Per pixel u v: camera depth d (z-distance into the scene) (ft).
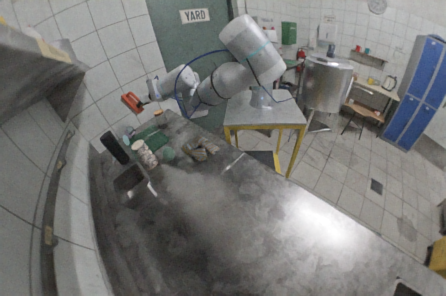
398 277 0.460
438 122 2.236
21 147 0.522
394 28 2.352
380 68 4.045
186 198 1.627
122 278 0.827
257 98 2.494
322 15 4.613
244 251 1.134
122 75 2.328
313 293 0.725
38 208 0.501
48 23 0.760
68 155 1.345
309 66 4.248
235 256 1.111
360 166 4.344
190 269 1.056
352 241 0.929
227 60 4.498
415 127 3.138
